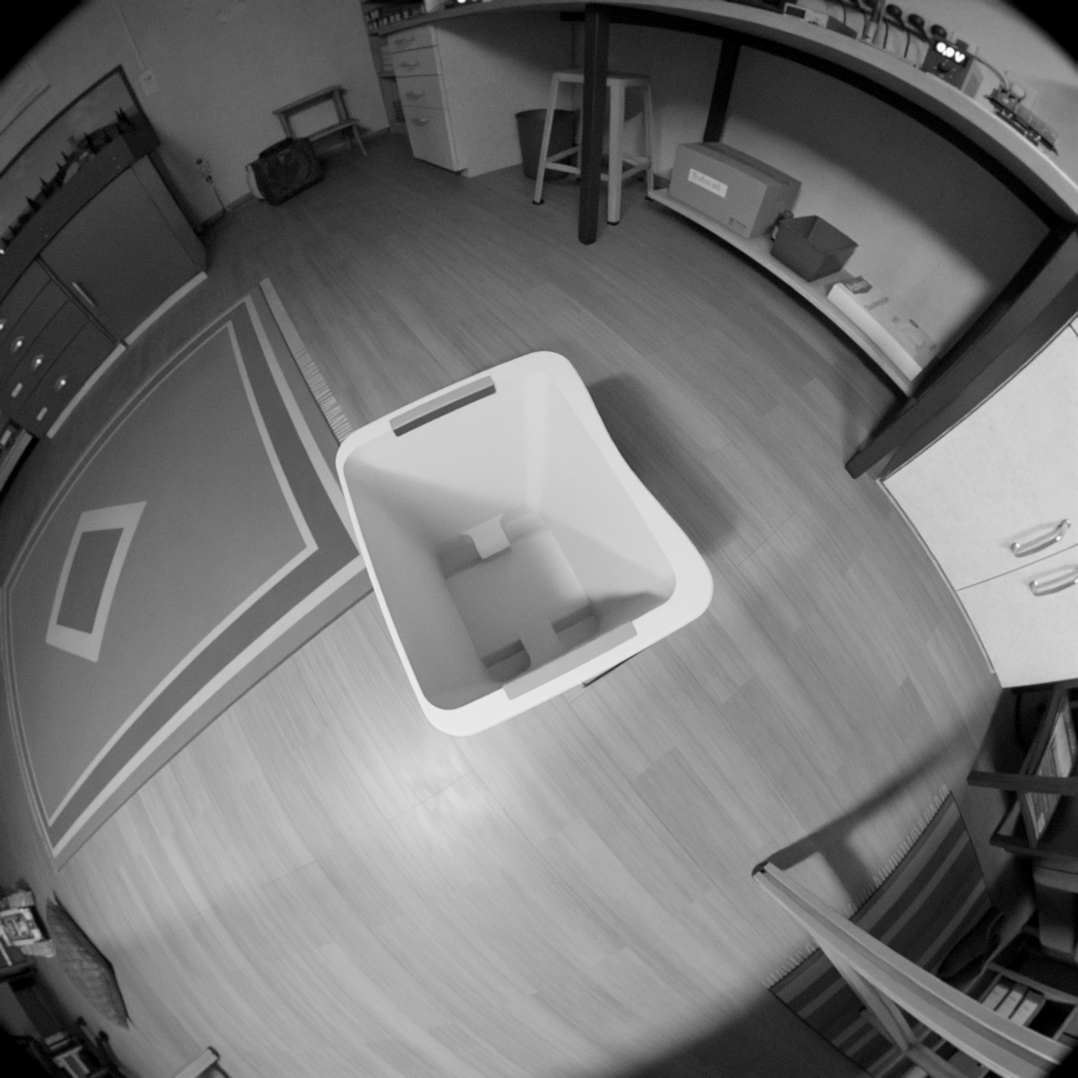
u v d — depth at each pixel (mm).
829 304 728
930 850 472
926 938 381
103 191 426
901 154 407
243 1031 328
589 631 659
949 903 404
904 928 411
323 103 1150
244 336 929
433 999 442
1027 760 376
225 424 820
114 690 609
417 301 919
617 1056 382
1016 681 473
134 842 492
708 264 965
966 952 293
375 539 394
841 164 573
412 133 1097
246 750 594
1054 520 315
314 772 588
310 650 656
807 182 704
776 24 162
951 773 528
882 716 589
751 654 641
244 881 503
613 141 764
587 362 832
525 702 312
